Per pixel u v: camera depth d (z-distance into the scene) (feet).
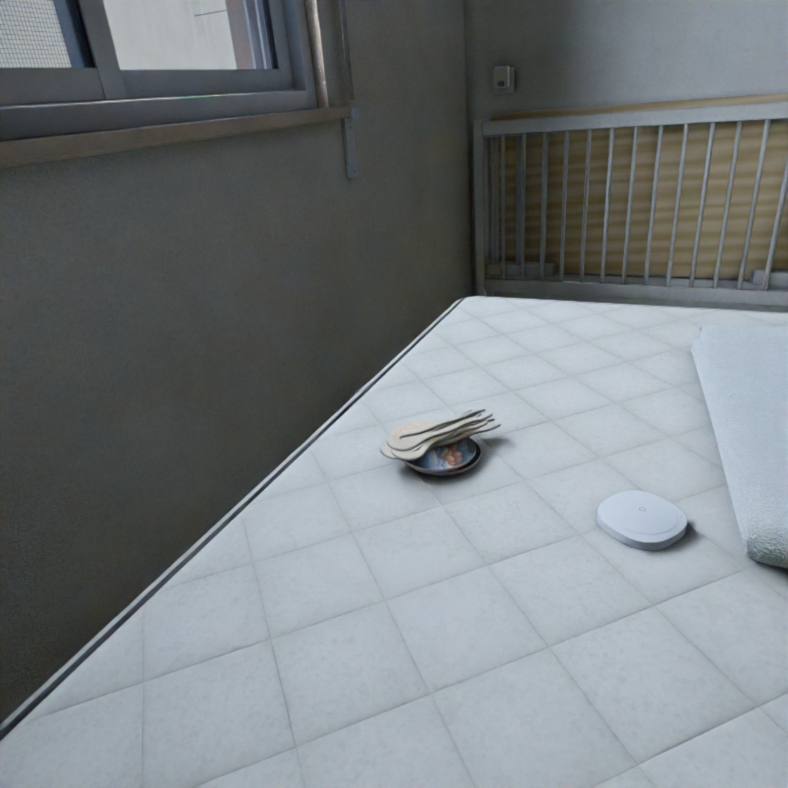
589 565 1.654
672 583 1.572
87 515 3.161
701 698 1.278
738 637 1.407
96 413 3.139
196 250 3.648
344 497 2.029
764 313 3.235
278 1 4.383
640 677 1.334
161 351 3.490
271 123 3.919
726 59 6.336
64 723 1.347
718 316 3.229
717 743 1.191
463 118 7.493
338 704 1.334
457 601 1.576
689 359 2.779
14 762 1.273
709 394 2.368
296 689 1.377
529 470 2.083
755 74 6.290
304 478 2.151
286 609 1.598
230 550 1.831
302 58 4.546
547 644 1.433
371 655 1.445
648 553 1.677
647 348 2.928
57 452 2.961
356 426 2.462
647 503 1.800
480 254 7.789
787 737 1.190
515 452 2.193
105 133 2.833
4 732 1.371
